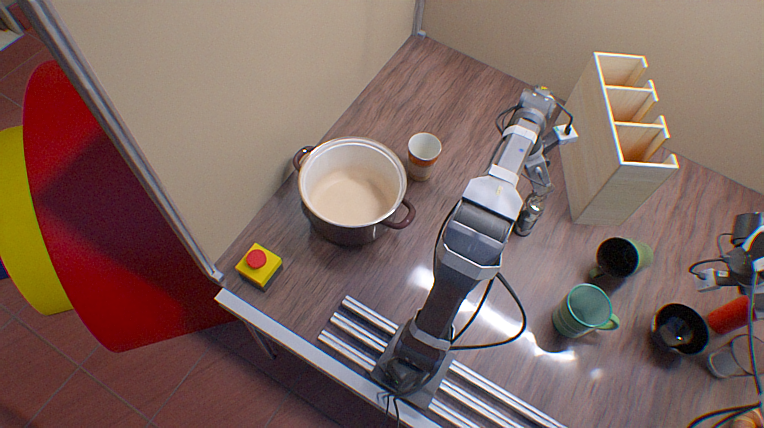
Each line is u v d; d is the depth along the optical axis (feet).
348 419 5.472
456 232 2.214
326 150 3.620
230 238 3.576
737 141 3.920
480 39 4.505
